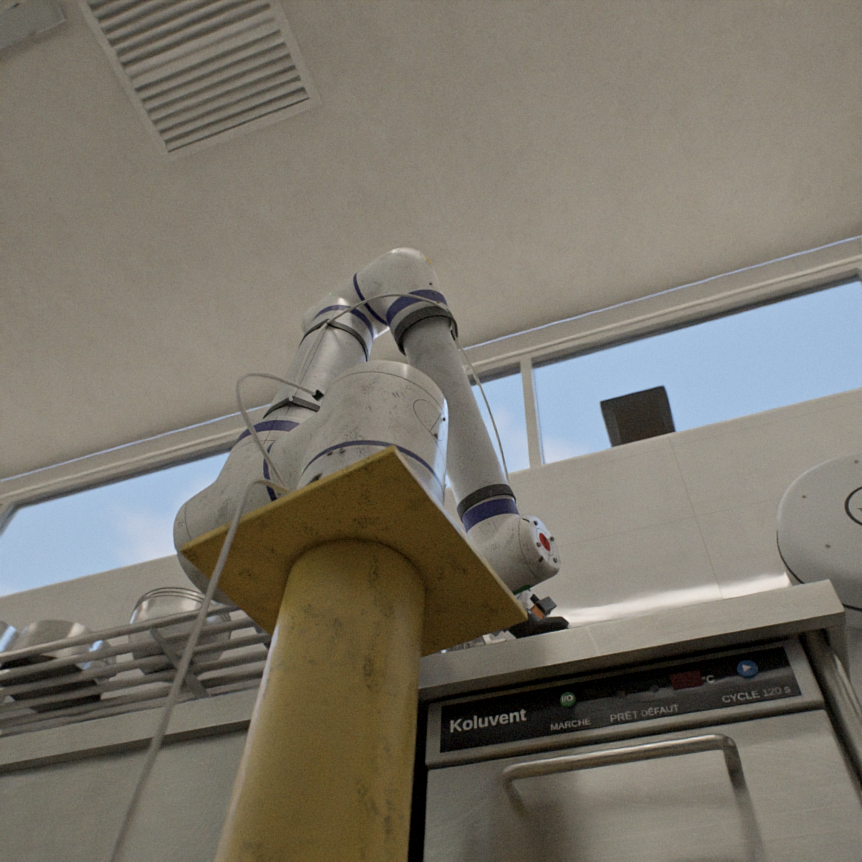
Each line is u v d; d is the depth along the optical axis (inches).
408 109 104.60
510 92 102.75
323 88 103.58
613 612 74.75
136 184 112.34
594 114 103.82
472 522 46.88
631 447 92.63
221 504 37.00
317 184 111.07
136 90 104.54
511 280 118.12
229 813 21.47
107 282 121.59
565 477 92.46
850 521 63.47
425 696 39.86
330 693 22.99
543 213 111.91
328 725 22.15
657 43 98.56
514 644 39.64
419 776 46.12
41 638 80.23
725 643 36.45
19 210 115.47
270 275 119.56
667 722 35.41
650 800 33.12
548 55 99.97
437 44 99.85
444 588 29.53
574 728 36.69
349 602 25.82
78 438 139.73
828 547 62.41
